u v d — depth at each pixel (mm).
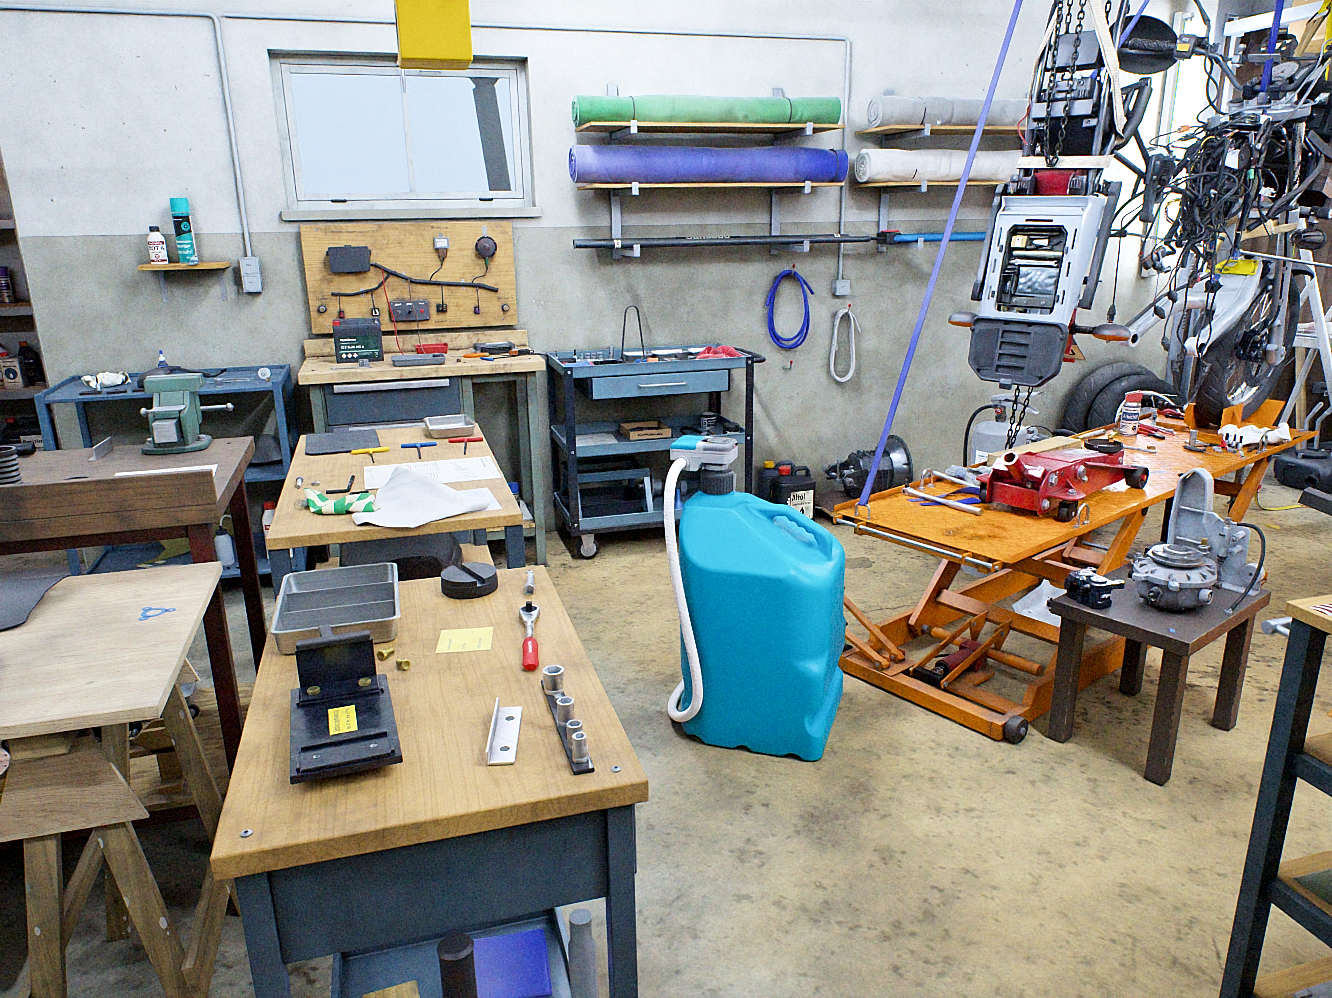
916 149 4475
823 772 2536
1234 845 2222
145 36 3508
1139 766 2541
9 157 3494
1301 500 1655
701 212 4271
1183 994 1805
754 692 2570
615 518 4067
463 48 1483
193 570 1872
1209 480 2611
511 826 1031
